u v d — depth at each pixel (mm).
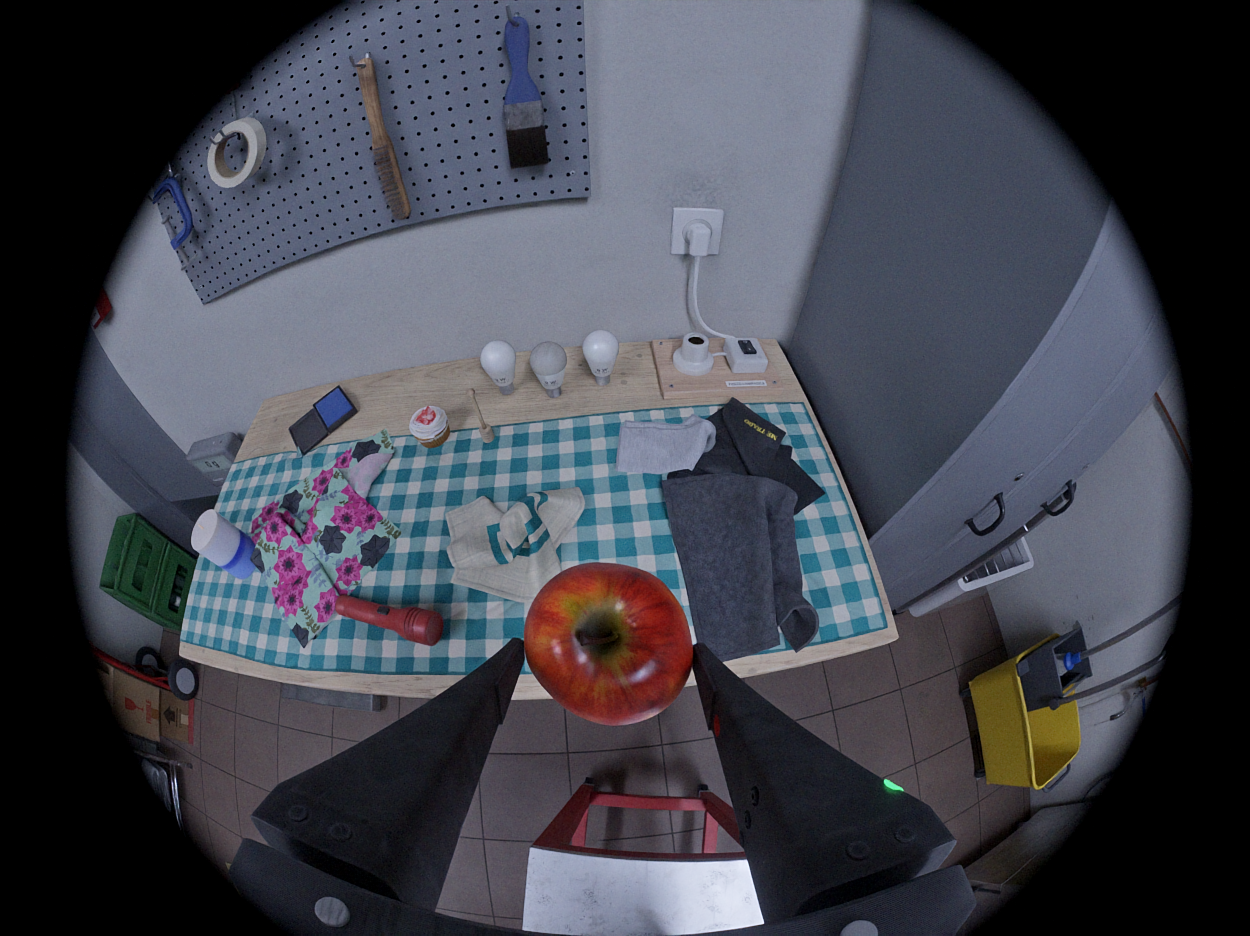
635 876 399
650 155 478
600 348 611
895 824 51
